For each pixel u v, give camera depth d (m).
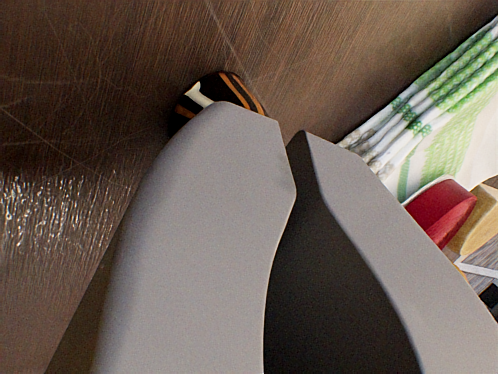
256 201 0.071
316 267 0.082
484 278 2.372
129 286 0.050
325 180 0.087
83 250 0.149
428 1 0.181
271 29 0.138
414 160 0.246
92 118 0.118
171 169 0.068
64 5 0.096
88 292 0.071
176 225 0.059
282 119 0.171
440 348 0.066
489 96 0.229
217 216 0.064
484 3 0.211
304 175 0.092
